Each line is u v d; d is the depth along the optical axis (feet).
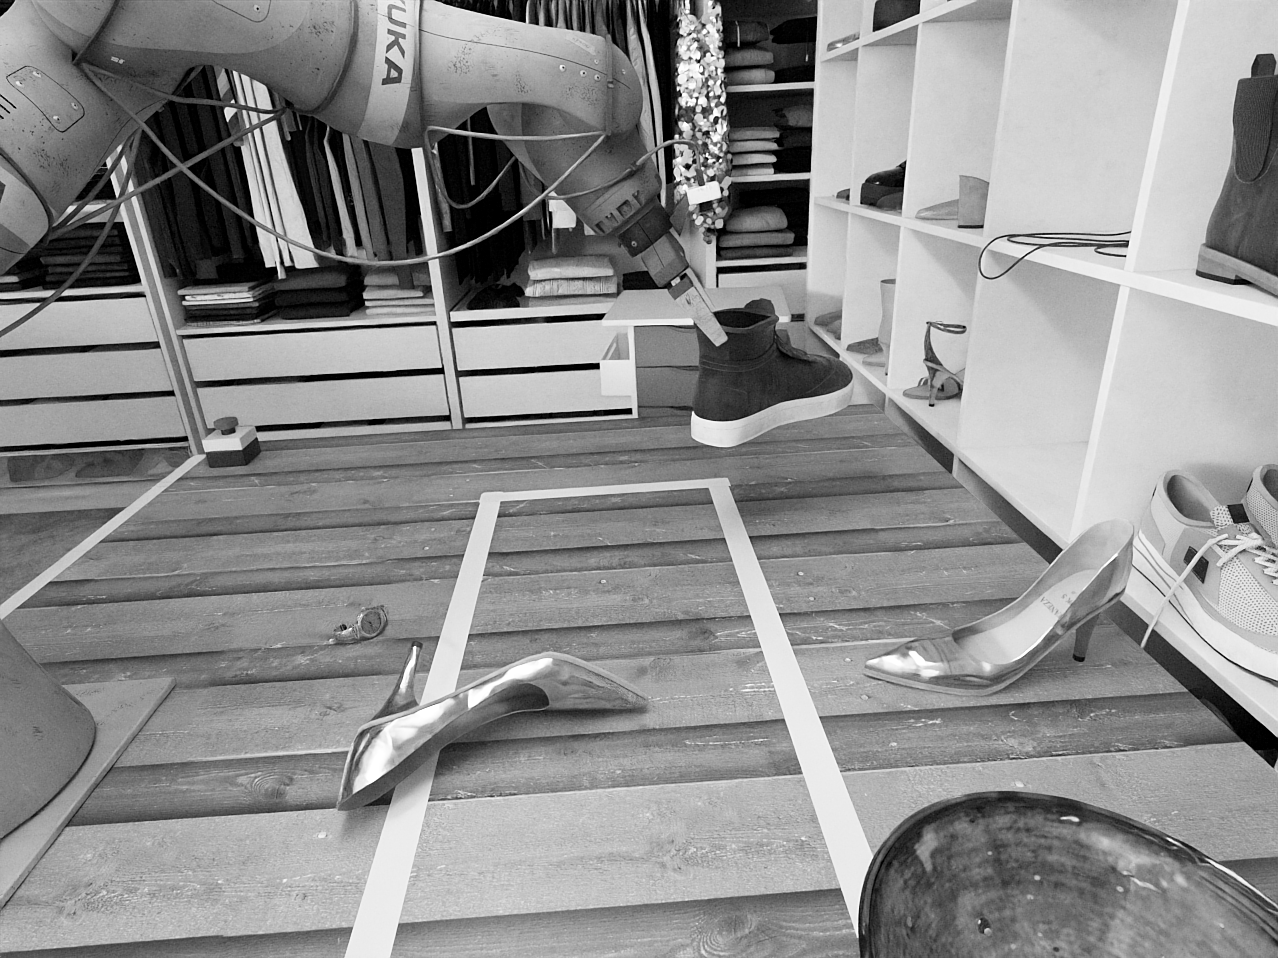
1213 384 2.978
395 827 2.033
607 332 9.393
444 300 9.161
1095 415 3.058
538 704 2.439
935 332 5.215
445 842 1.981
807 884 1.819
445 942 1.730
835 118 6.773
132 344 9.710
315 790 2.167
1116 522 2.377
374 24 2.156
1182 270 2.783
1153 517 2.975
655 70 8.305
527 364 9.520
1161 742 2.177
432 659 2.704
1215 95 2.569
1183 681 3.555
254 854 1.976
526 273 10.848
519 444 4.644
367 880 1.888
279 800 2.140
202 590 3.224
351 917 1.798
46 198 1.920
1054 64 3.552
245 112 8.307
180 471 4.533
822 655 2.617
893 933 1.465
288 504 3.994
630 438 4.646
